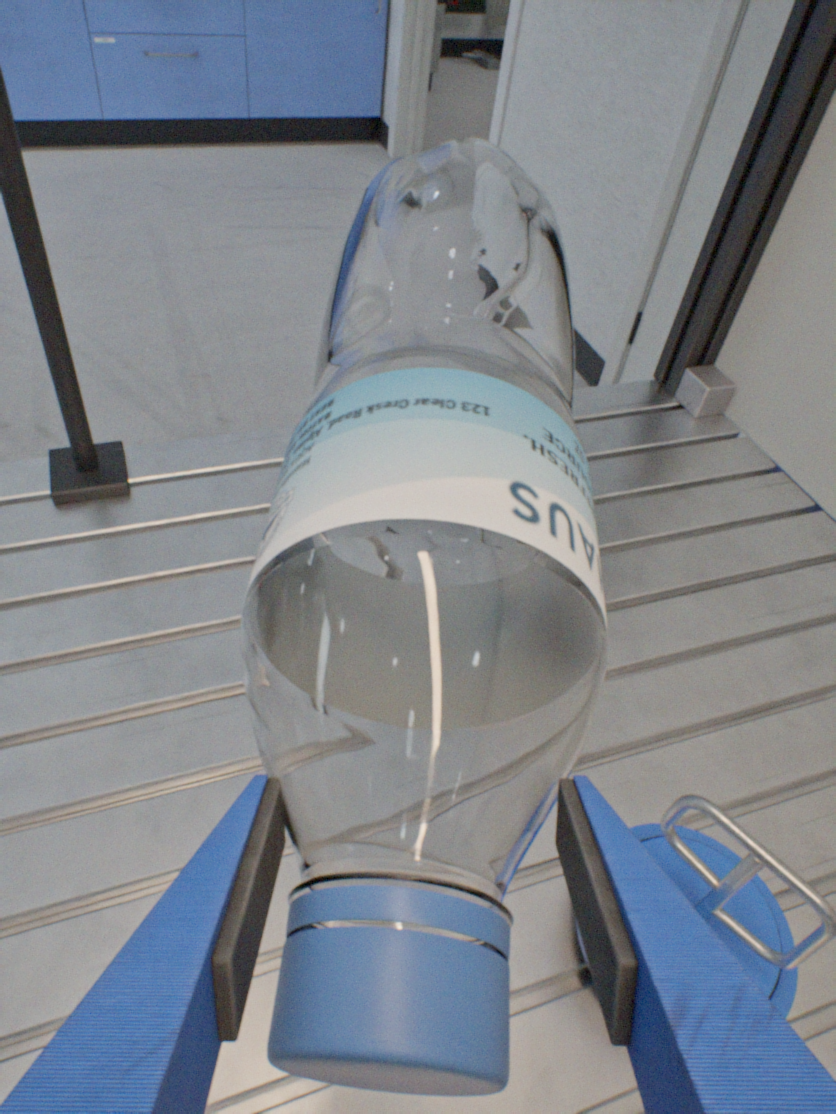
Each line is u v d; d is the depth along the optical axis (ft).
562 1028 1.261
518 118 7.850
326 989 0.275
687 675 1.798
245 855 0.295
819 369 2.205
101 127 10.525
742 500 2.275
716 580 2.043
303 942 0.294
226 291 8.114
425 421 0.392
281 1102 1.163
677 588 2.005
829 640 1.914
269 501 2.092
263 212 9.601
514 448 0.392
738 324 2.467
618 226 6.610
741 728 1.706
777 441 2.398
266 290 8.205
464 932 0.289
